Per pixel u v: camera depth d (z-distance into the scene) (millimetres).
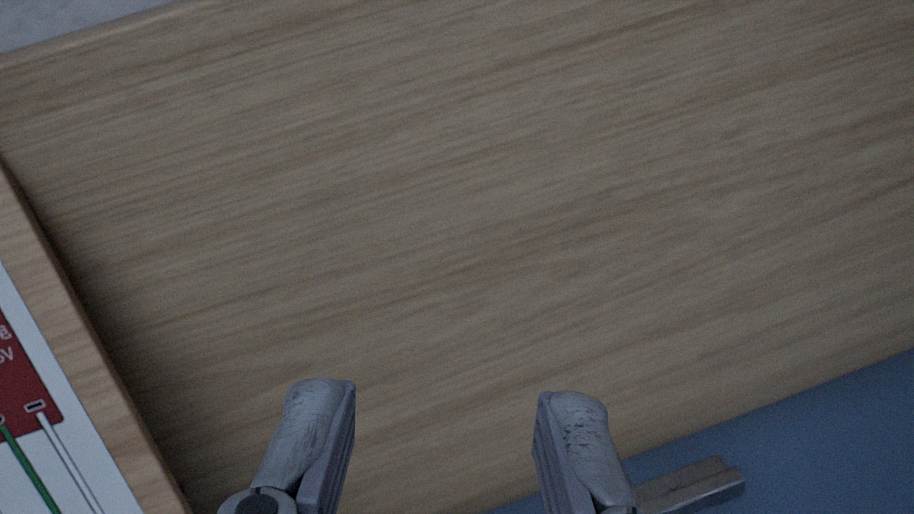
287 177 357
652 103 393
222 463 470
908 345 632
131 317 380
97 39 293
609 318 492
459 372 482
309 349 430
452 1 326
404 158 369
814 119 434
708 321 526
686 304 507
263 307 401
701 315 519
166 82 312
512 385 506
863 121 447
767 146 437
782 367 594
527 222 419
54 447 354
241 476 483
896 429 583
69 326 336
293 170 355
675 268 480
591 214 429
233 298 392
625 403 559
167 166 335
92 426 354
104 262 356
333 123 346
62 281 330
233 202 356
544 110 376
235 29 306
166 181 339
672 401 577
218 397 433
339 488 124
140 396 415
